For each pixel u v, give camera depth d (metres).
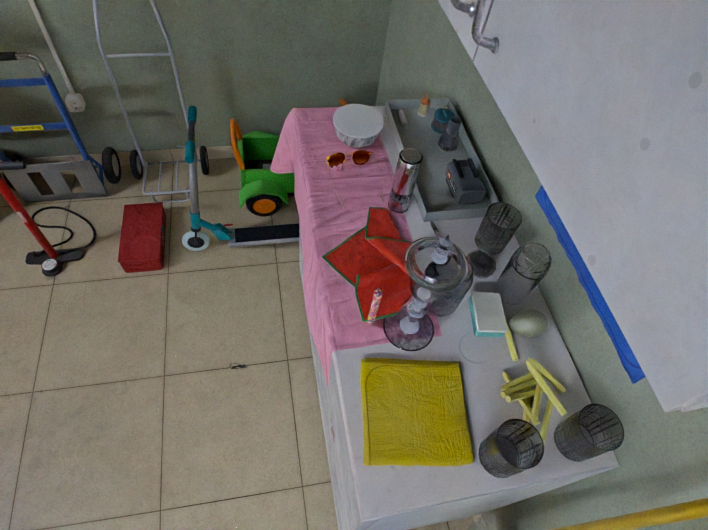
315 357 1.650
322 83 2.190
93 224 2.134
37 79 1.705
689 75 0.344
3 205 2.147
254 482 1.590
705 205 0.343
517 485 0.814
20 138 2.124
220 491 1.563
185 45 1.914
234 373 1.802
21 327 1.819
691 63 0.341
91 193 2.193
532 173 1.052
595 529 0.829
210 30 1.881
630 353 0.707
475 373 0.927
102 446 1.605
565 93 0.488
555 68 0.500
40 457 1.563
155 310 1.920
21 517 1.457
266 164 2.154
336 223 1.110
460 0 0.703
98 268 2.006
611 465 0.848
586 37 0.448
